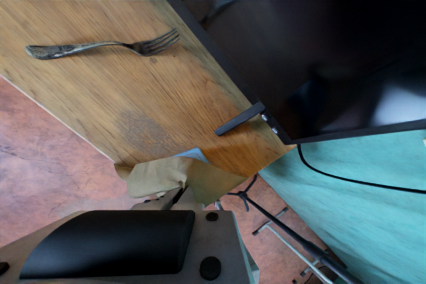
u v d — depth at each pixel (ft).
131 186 0.469
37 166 2.033
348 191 1.234
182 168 0.430
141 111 0.603
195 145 0.678
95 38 0.543
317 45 0.270
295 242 3.510
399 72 0.222
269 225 3.126
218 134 0.698
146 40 0.581
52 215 2.118
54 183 2.100
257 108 0.542
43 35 0.501
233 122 0.622
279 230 3.343
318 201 1.888
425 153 0.619
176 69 0.632
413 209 0.889
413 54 0.200
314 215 2.512
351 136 0.369
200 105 0.672
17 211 2.004
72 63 0.528
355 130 0.348
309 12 0.242
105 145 0.575
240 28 0.354
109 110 0.571
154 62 0.605
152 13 0.591
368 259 2.270
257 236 3.179
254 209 3.111
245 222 3.069
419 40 0.188
